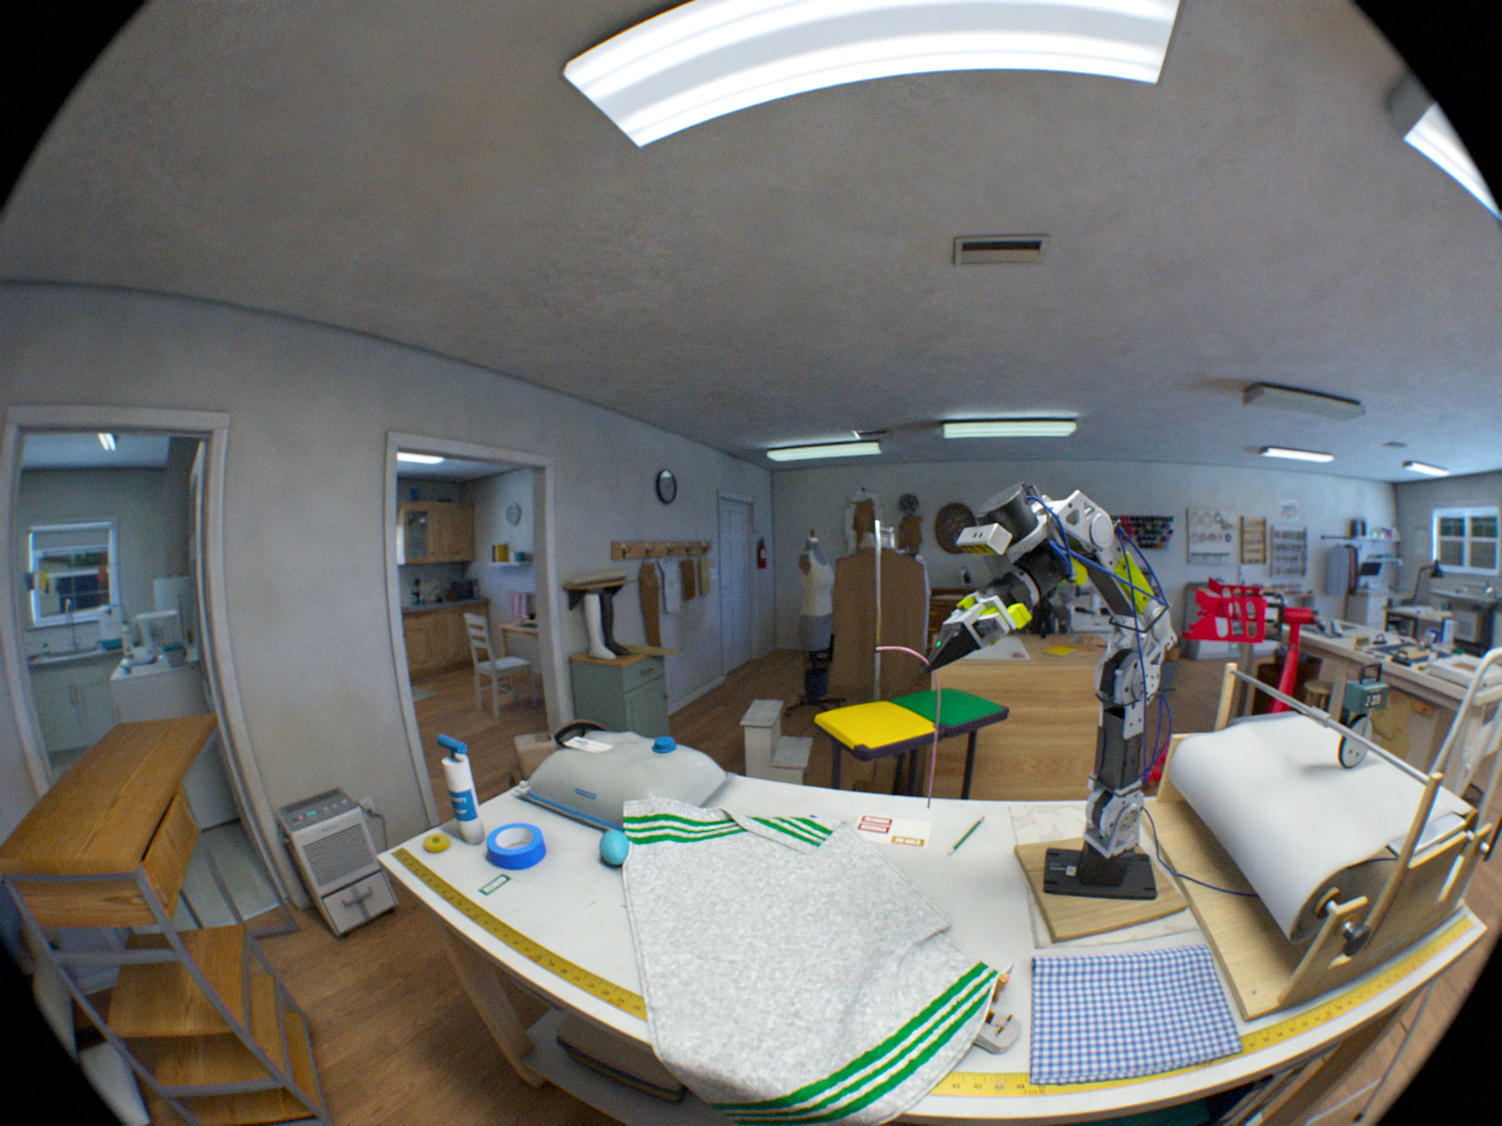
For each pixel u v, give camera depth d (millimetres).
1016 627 448
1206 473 4196
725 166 981
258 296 908
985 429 3608
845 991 449
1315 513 3341
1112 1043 244
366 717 1611
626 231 1258
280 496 1247
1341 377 1093
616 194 1061
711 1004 438
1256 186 465
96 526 1258
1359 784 236
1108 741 536
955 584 5737
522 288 1509
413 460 3843
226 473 1003
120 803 274
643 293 1697
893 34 450
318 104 362
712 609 4917
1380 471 2191
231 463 1019
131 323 445
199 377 811
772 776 2580
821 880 704
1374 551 2708
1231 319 1192
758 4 404
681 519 4328
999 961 452
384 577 1751
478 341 1890
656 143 866
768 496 6506
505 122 679
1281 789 358
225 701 982
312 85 301
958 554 5698
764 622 6348
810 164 972
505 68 512
